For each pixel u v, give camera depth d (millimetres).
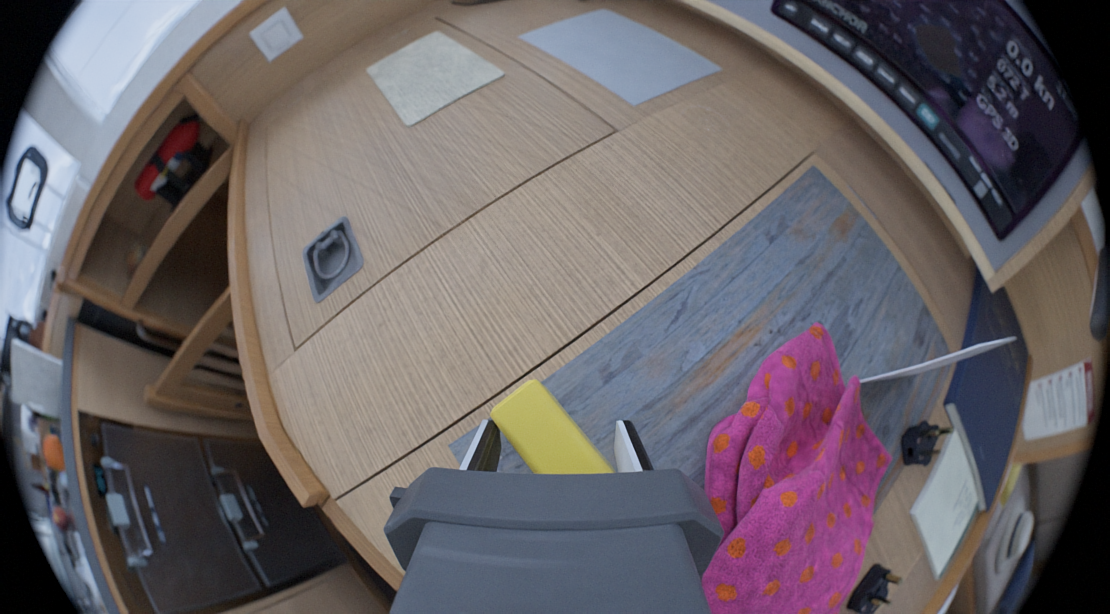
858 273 222
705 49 348
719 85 317
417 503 90
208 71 293
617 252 254
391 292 262
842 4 162
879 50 161
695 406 207
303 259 287
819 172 261
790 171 271
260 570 445
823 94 310
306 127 378
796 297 223
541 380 227
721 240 249
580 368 224
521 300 248
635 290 242
